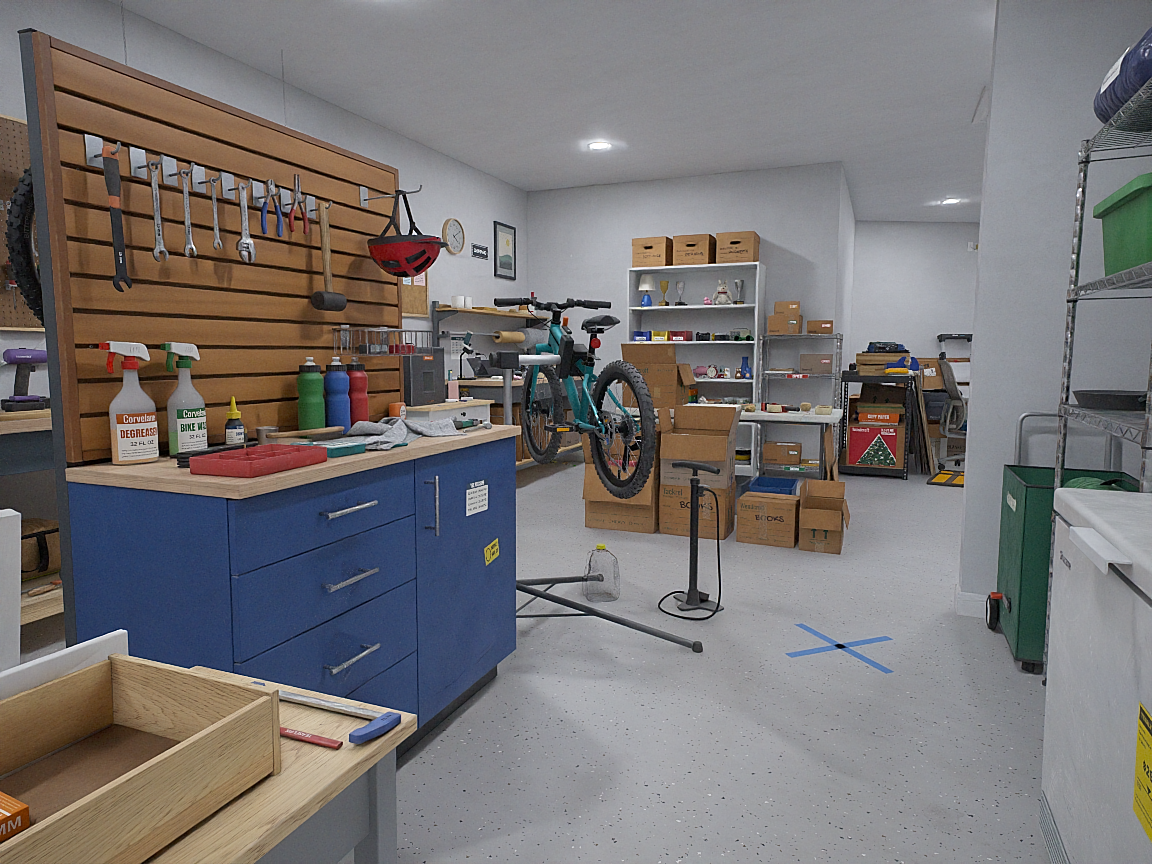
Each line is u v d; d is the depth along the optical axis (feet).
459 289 21.224
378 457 5.931
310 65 14.055
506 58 13.627
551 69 14.144
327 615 5.559
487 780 6.537
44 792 2.931
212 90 13.384
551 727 7.438
